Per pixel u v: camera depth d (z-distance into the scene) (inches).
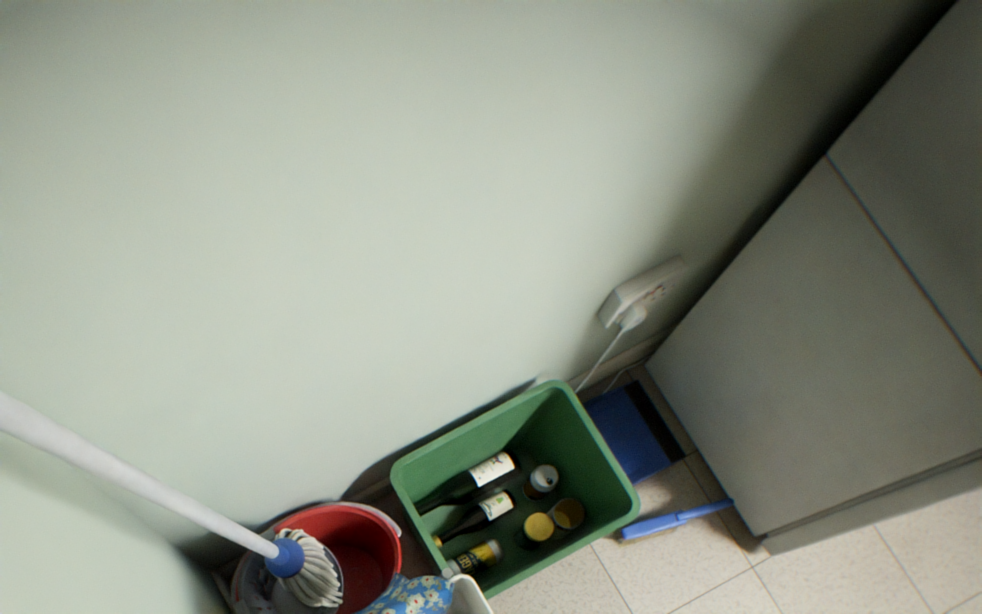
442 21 19.39
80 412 27.88
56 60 15.14
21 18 14.06
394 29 18.83
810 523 54.57
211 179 20.37
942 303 37.02
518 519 63.44
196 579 49.77
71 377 25.53
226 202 21.51
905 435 42.95
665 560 62.97
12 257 19.31
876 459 45.78
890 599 62.30
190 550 51.33
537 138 26.60
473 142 24.89
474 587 33.27
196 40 16.32
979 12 29.67
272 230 23.76
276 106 19.18
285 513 54.95
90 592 24.50
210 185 20.56
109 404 28.41
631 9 22.76
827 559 62.84
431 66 20.68
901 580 62.53
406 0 18.20
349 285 29.38
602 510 57.18
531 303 41.17
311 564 45.60
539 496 61.43
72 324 22.99
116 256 21.24
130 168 18.62
